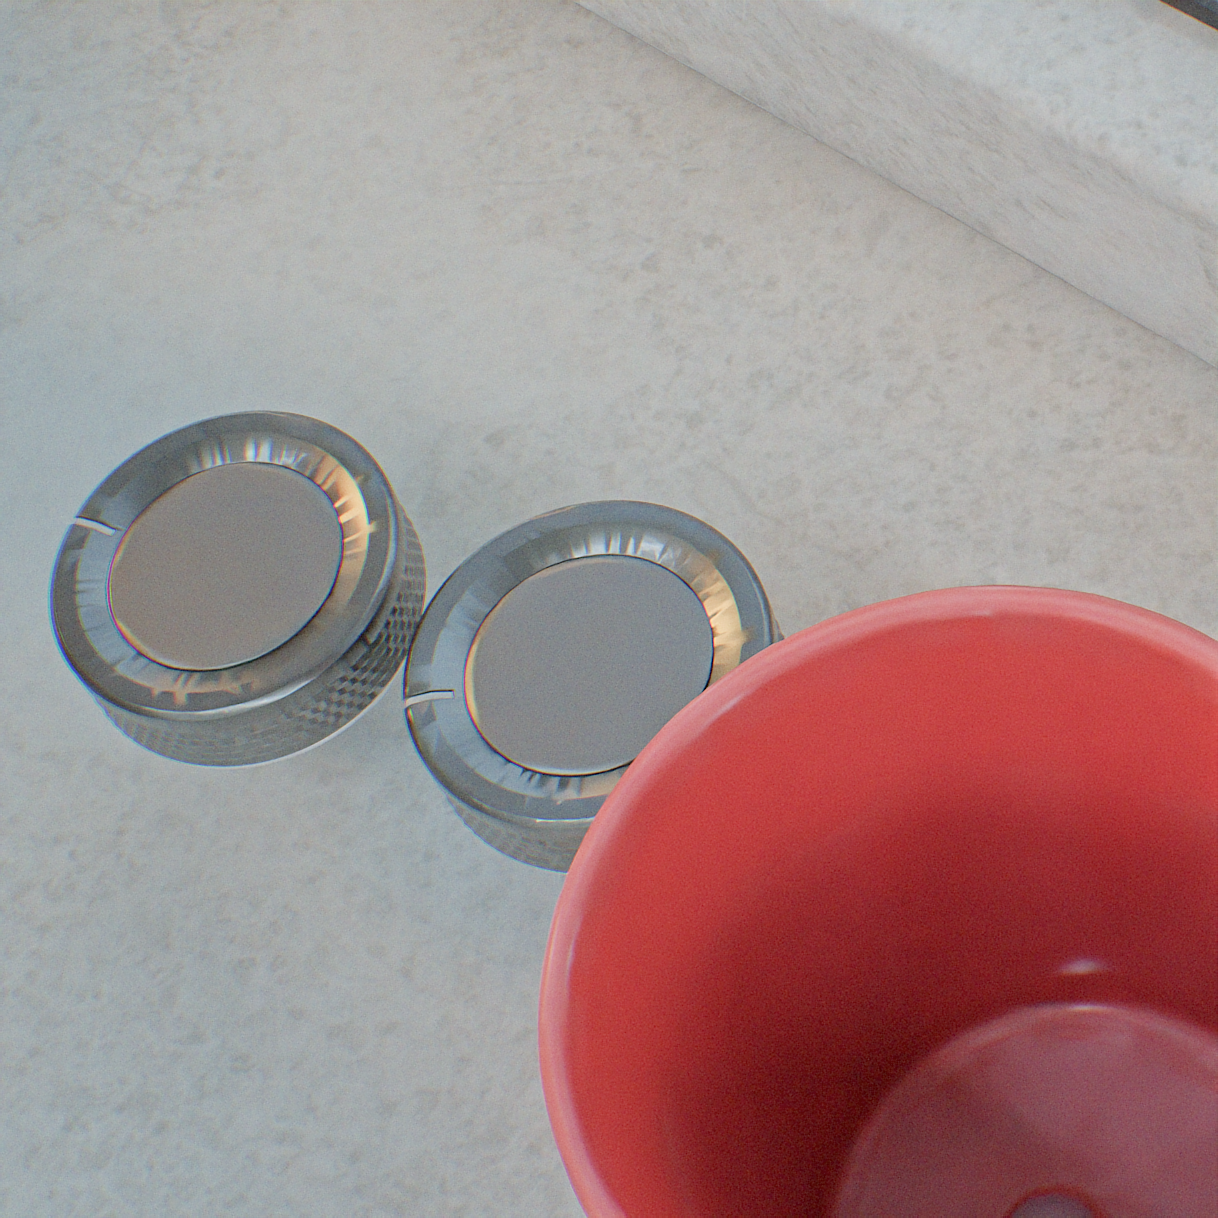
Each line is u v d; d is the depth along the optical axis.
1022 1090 0.514
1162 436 0.584
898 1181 0.509
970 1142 0.511
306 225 0.636
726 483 0.591
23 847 0.571
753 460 0.593
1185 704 0.456
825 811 0.477
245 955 0.554
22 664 0.591
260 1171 0.533
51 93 0.664
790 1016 0.493
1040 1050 0.518
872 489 0.586
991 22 0.573
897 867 0.492
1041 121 0.562
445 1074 0.538
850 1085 0.511
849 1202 0.508
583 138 0.638
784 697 0.460
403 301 0.623
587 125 0.640
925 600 0.459
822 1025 0.500
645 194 0.629
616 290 0.617
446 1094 0.536
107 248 0.640
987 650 0.462
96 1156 0.538
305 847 0.564
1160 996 0.515
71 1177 0.537
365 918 0.555
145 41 0.668
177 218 0.642
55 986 0.556
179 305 0.630
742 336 0.608
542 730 0.518
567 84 0.646
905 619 0.459
